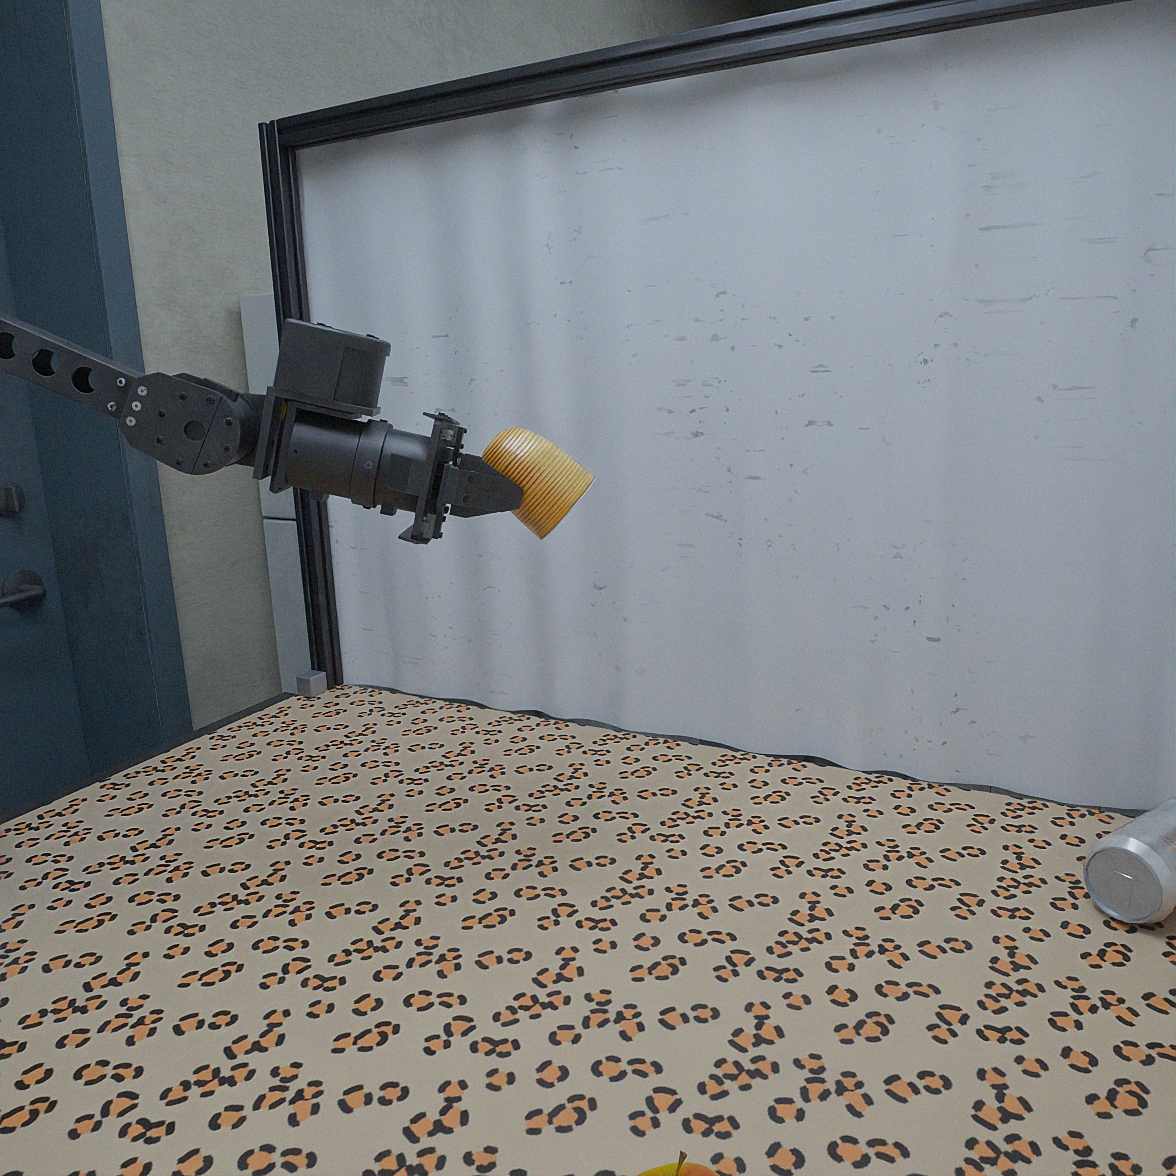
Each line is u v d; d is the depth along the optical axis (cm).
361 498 63.4
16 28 121.9
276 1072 52.9
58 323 130.9
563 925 66.7
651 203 89.6
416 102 95.0
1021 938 63.4
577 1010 57.6
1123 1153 45.4
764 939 64.4
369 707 112.7
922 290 79.5
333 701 115.2
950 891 69.5
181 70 133.6
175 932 66.9
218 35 138.8
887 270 80.7
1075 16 69.7
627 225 90.9
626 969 61.5
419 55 181.3
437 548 111.0
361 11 165.7
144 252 131.1
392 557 113.7
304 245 109.9
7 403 135.7
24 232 130.2
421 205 101.7
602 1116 49.2
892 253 80.3
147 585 135.0
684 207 88.3
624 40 260.3
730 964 61.7
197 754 99.5
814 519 89.2
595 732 102.9
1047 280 74.8
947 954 62.0
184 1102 50.7
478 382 102.3
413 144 100.4
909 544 85.0
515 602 107.3
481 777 92.1
